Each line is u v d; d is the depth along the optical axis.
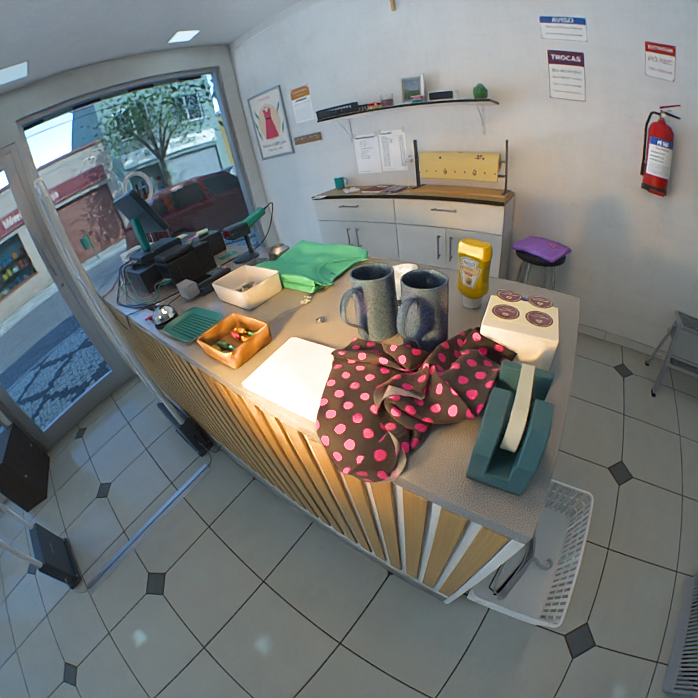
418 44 1.211
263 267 0.886
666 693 0.335
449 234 1.706
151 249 1.131
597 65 0.774
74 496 1.410
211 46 1.623
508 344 0.468
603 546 0.881
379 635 0.846
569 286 1.714
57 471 1.575
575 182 1.300
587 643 0.627
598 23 0.597
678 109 0.638
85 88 1.087
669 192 0.951
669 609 0.566
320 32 1.388
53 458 1.676
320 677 0.743
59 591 0.923
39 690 0.468
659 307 1.352
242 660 0.794
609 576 0.783
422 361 0.499
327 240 2.312
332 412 0.456
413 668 0.735
